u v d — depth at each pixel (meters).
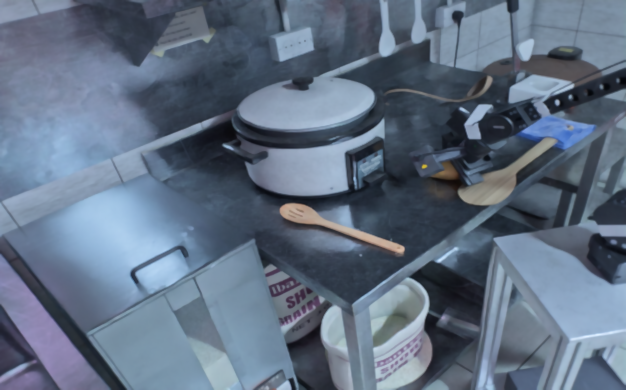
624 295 0.935
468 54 2.052
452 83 1.694
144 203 1.140
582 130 1.320
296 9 1.396
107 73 1.136
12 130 1.060
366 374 1.128
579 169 1.831
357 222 1.106
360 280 0.955
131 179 1.236
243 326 1.104
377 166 1.167
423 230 1.062
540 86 1.515
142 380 0.971
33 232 1.085
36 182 1.141
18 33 0.989
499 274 1.129
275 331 1.193
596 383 1.331
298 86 1.179
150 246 1.005
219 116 1.388
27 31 0.997
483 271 1.777
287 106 1.108
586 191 1.658
